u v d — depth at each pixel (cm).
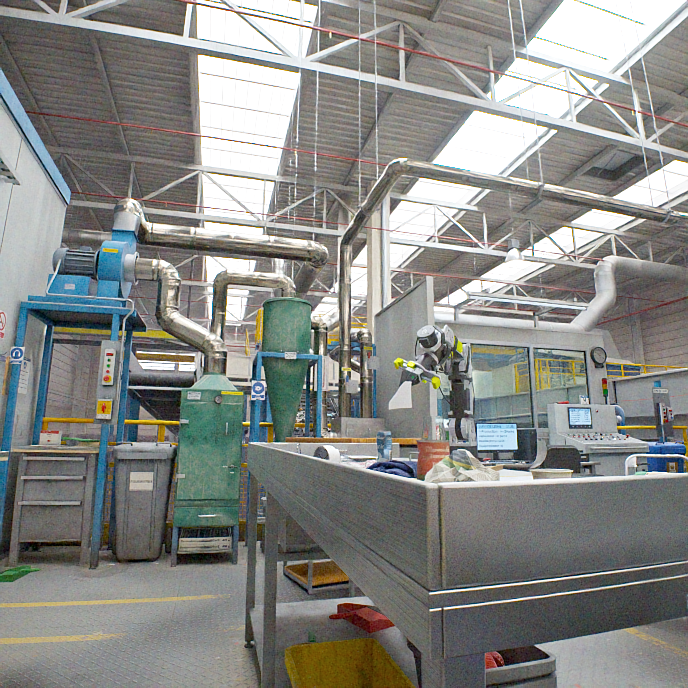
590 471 456.2
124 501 353.6
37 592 274.6
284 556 154.9
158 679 180.5
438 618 34.1
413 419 391.6
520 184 363.7
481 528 36.3
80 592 278.8
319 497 71.3
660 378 657.0
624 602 38.6
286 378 408.2
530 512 37.8
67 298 365.6
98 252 402.4
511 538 36.9
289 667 126.8
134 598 272.7
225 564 353.3
